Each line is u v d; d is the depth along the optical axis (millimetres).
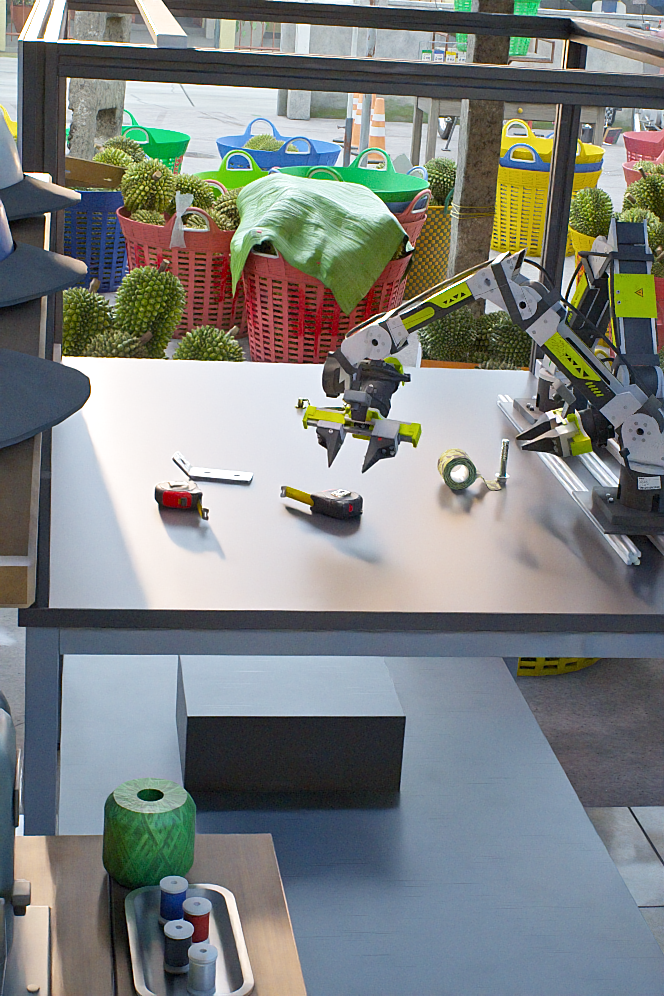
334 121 15241
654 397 2685
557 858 2953
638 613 2371
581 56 3390
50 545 2260
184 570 2411
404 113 15503
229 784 3093
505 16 3345
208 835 1912
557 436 2804
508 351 5517
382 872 2873
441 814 3072
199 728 3050
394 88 2096
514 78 2112
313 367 3532
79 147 8416
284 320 6711
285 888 2806
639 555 2547
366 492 2790
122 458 2875
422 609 2333
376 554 2522
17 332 1024
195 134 13746
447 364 5547
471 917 2761
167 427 3061
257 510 2672
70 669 3544
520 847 2980
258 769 3092
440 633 2349
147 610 2271
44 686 2297
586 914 2791
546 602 2387
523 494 2834
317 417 2756
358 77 2095
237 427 3090
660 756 3872
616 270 2835
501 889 2847
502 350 5526
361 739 3100
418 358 5867
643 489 2653
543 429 2891
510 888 2851
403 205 7472
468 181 6675
